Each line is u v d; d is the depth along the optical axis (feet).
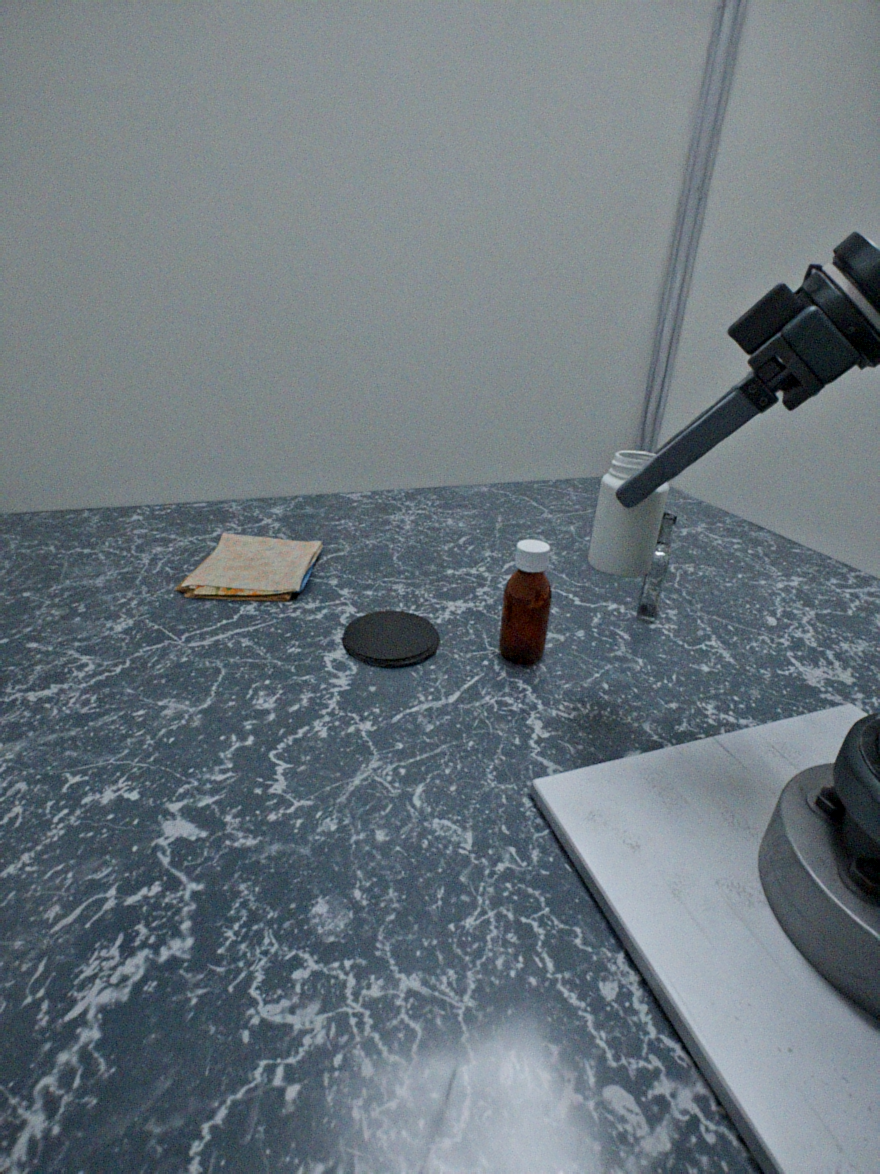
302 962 0.995
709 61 2.954
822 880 0.953
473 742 1.506
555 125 2.873
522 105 2.789
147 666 1.750
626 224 3.201
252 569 2.286
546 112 2.836
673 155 3.121
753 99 2.853
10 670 1.705
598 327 3.412
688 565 2.598
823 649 1.992
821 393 2.698
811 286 1.043
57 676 1.688
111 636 1.891
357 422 3.197
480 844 1.225
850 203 2.478
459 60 2.631
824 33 2.498
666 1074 0.870
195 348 2.790
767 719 1.638
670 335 3.479
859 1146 0.766
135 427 2.854
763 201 2.866
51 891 1.093
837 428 2.645
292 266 2.772
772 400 1.077
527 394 3.451
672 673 1.825
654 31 2.834
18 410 2.669
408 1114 0.816
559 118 2.865
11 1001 0.924
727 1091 0.819
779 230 2.803
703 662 1.889
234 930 1.040
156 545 2.567
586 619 2.116
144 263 2.582
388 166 2.721
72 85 2.264
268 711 1.585
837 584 2.477
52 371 2.646
